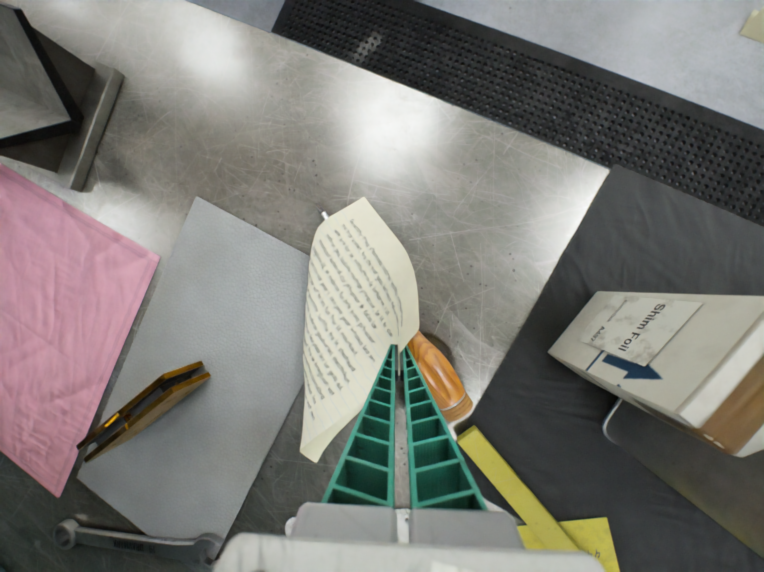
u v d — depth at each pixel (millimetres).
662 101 956
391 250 198
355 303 200
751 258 184
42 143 249
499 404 212
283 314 239
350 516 60
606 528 199
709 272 188
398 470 227
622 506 198
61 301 282
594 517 201
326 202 234
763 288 183
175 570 263
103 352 273
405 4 1101
